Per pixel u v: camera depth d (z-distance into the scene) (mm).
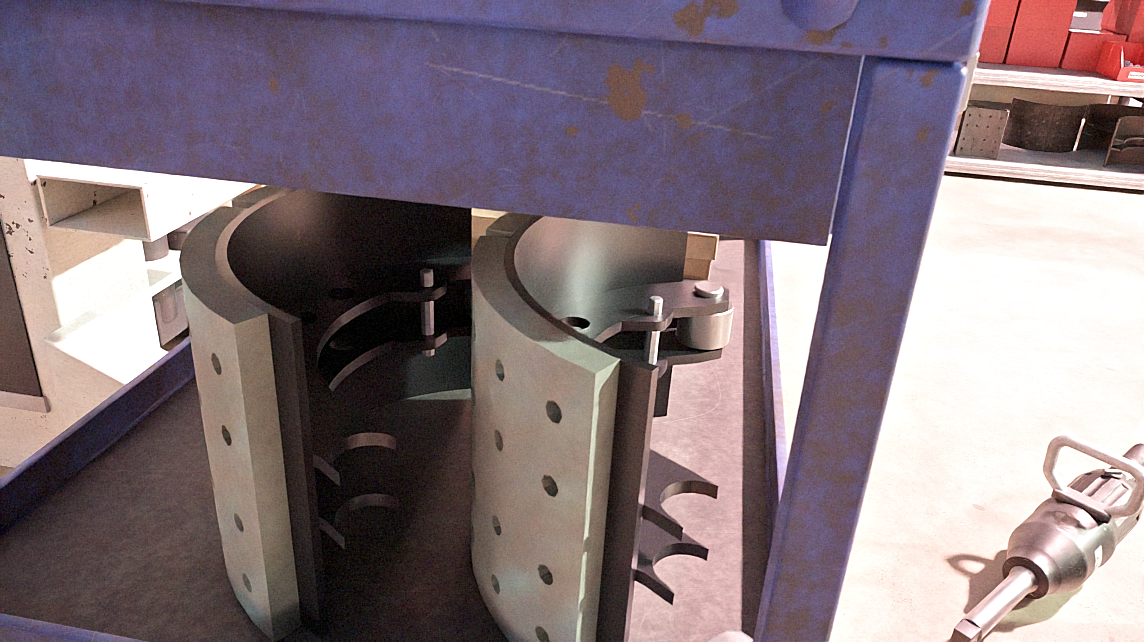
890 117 274
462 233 690
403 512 597
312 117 410
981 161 3592
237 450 442
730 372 805
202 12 398
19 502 571
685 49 367
